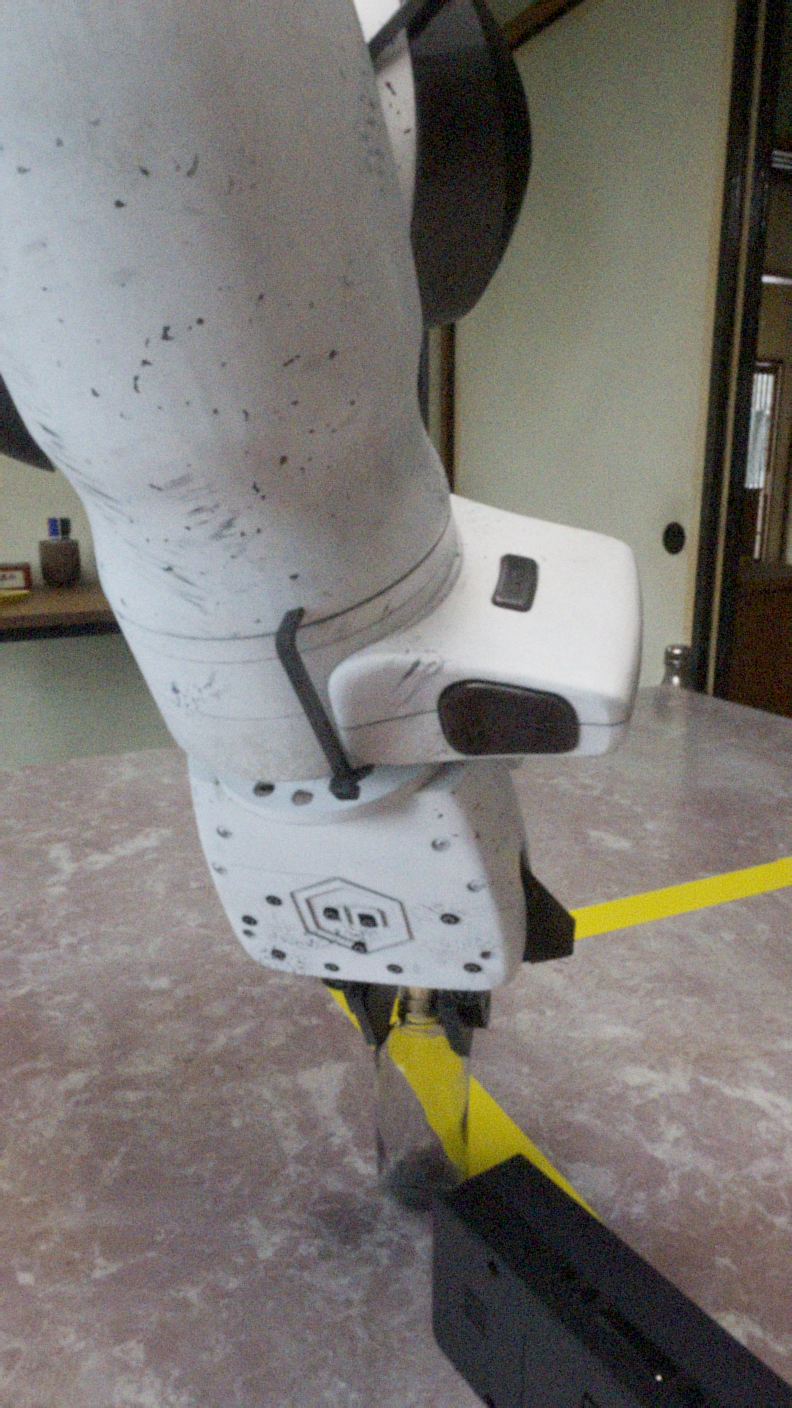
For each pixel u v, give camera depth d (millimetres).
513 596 221
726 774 936
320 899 294
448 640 211
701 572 1748
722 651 1766
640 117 1754
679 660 1500
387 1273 356
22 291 157
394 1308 341
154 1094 461
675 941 605
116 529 197
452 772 256
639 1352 255
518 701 210
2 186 146
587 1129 433
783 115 2779
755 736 1069
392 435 194
